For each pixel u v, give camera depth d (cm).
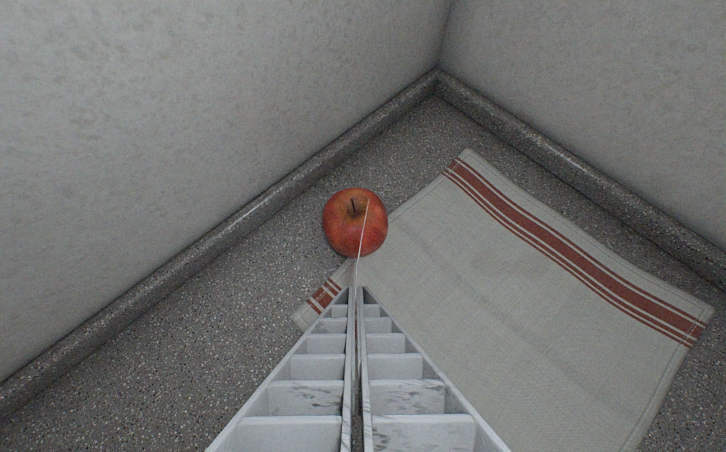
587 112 33.1
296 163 36.6
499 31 34.6
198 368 30.8
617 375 29.5
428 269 34.4
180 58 20.3
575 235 35.6
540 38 31.9
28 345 27.3
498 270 34.1
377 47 32.8
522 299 32.7
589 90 31.6
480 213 37.2
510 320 31.9
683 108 26.9
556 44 31.2
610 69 29.1
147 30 18.0
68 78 17.0
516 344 30.9
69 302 27.3
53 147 18.7
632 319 31.6
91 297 28.6
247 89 25.3
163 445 28.1
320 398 8.7
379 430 7.4
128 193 24.2
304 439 7.4
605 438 27.4
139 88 19.8
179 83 21.3
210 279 34.7
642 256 34.4
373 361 10.0
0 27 14.2
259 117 28.1
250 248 36.1
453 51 40.8
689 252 32.5
